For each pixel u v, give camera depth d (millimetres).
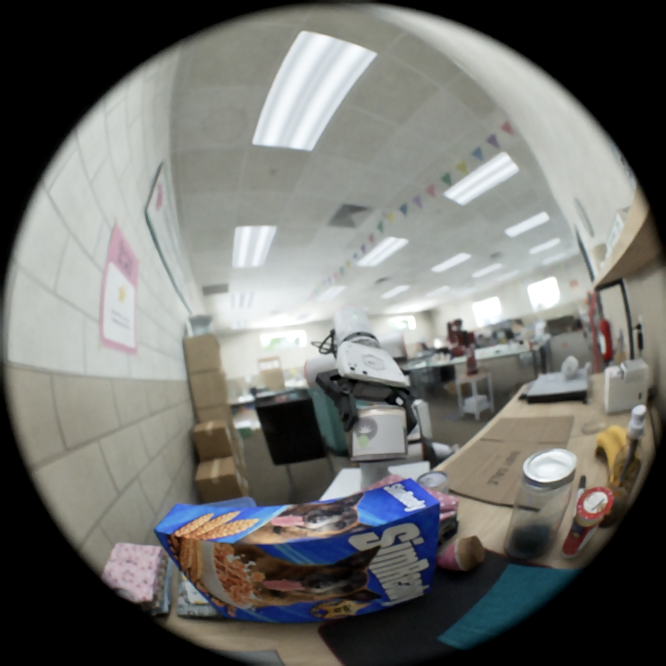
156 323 1261
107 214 443
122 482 390
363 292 6852
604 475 133
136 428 669
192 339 2188
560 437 371
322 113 1130
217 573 117
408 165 1881
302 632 94
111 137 215
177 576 158
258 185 1850
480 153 1278
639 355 266
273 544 140
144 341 989
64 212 167
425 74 679
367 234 3397
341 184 2124
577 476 205
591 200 398
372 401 326
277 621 107
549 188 1831
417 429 764
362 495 220
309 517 185
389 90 906
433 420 2921
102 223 424
